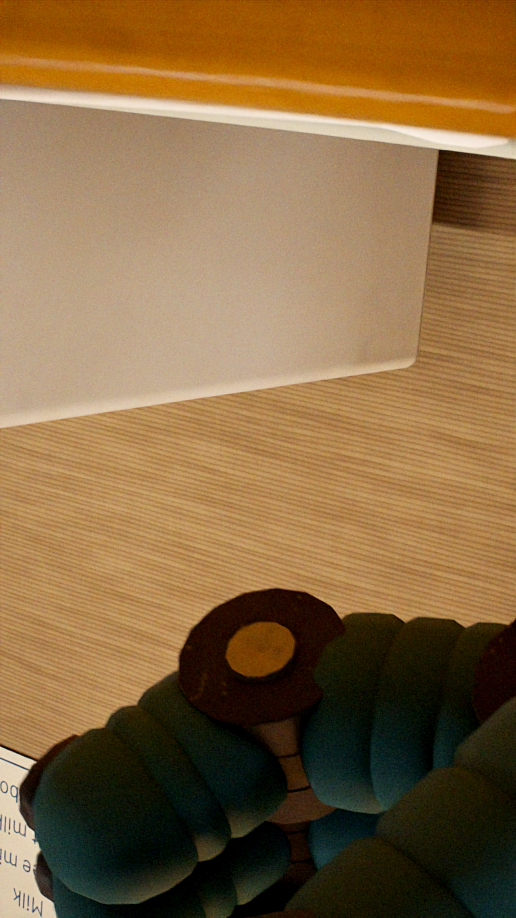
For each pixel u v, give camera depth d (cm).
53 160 47.4
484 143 20.1
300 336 57.9
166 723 12.3
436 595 70.4
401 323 62.6
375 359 61.7
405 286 62.3
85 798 12.0
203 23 8.4
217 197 53.2
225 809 12.2
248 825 12.4
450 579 70.0
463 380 68.6
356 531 72.4
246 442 75.1
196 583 77.6
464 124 7.8
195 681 12.4
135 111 32.1
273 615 12.7
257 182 54.6
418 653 12.1
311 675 12.3
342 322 59.7
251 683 12.3
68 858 12.0
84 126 48.1
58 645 83.0
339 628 12.5
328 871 9.7
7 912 87.2
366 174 59.1
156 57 8.6
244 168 53.9
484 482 68.6
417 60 7.7
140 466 78.7
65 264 48.6
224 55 8.3
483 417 68.3
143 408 78.2
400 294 62.2
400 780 12.0
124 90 8.9
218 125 52.5
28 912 86.3
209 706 12.3
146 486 78.7
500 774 9.4
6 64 9.2
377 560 71.9
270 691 12.2
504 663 11.9
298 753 12.3
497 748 9.6
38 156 46.9
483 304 67.7
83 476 80.8
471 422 68.6
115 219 49.8
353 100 8.0
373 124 19.8
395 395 70.5
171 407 77.3
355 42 7.9
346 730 12.0
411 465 70.4
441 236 68.4
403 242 61.7
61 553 82.2
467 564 69.4
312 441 73.1
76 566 81.7
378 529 71.7
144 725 12.3
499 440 68.0
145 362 52.1
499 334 67.4
